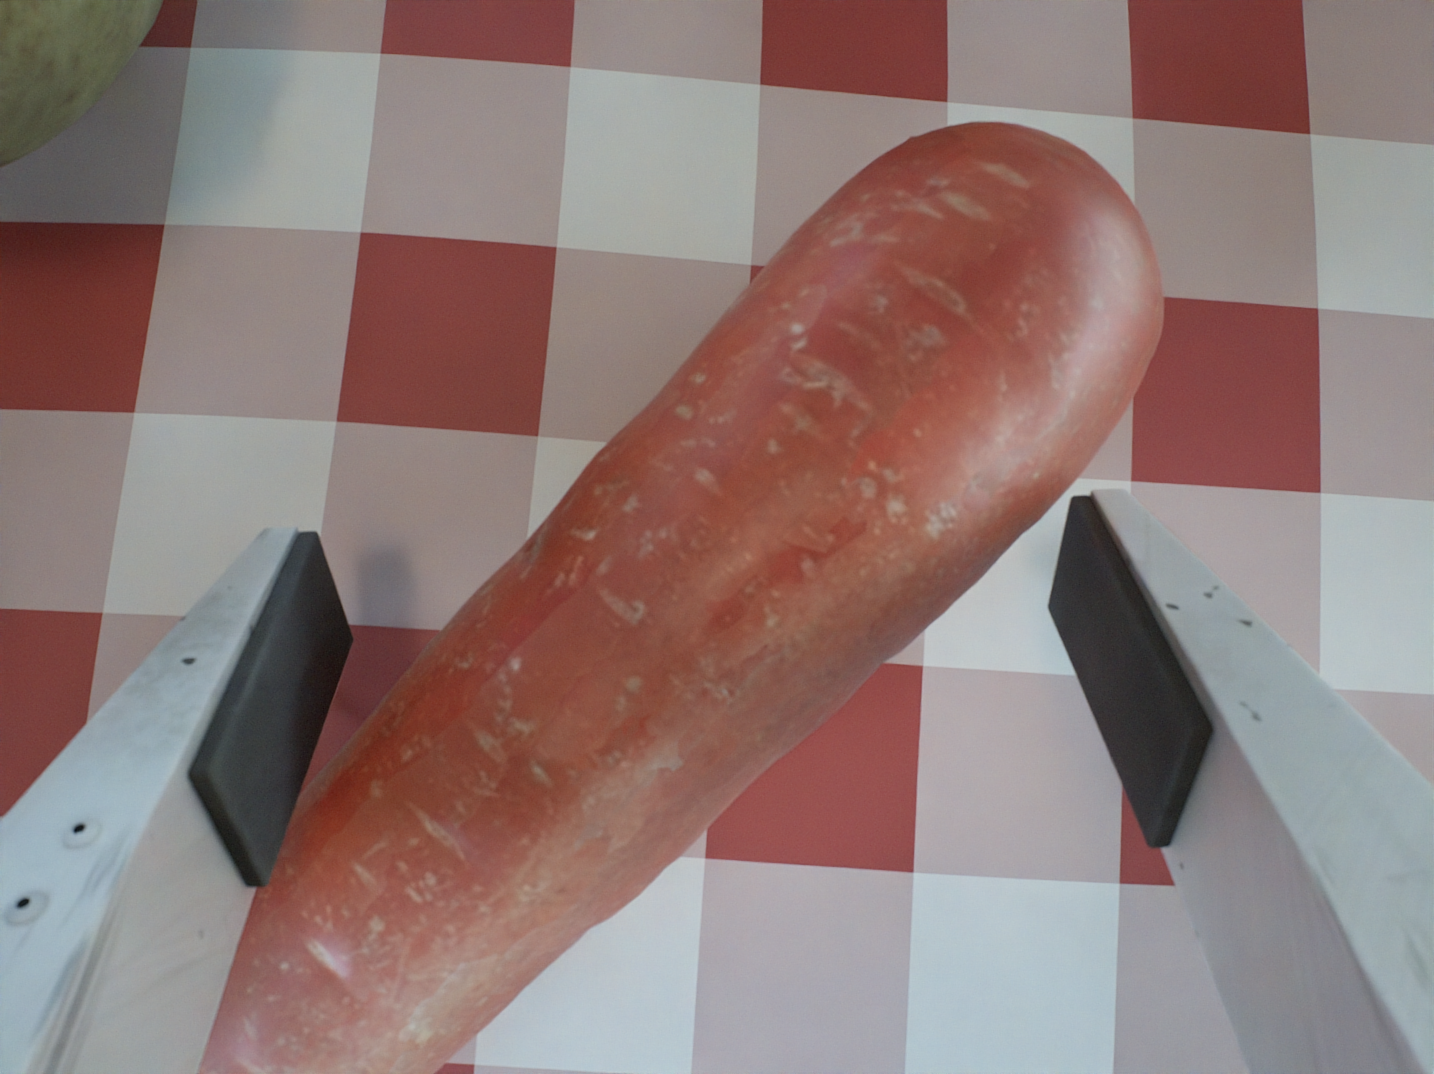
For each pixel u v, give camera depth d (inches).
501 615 3.92
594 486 4.03
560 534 4.00
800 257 4.02
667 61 5.55
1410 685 5.24
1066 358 3.77
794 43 5.58
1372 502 5.36
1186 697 3.34
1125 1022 4.99
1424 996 2.42
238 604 3.85
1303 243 5.53
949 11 5.64
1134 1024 4.99
